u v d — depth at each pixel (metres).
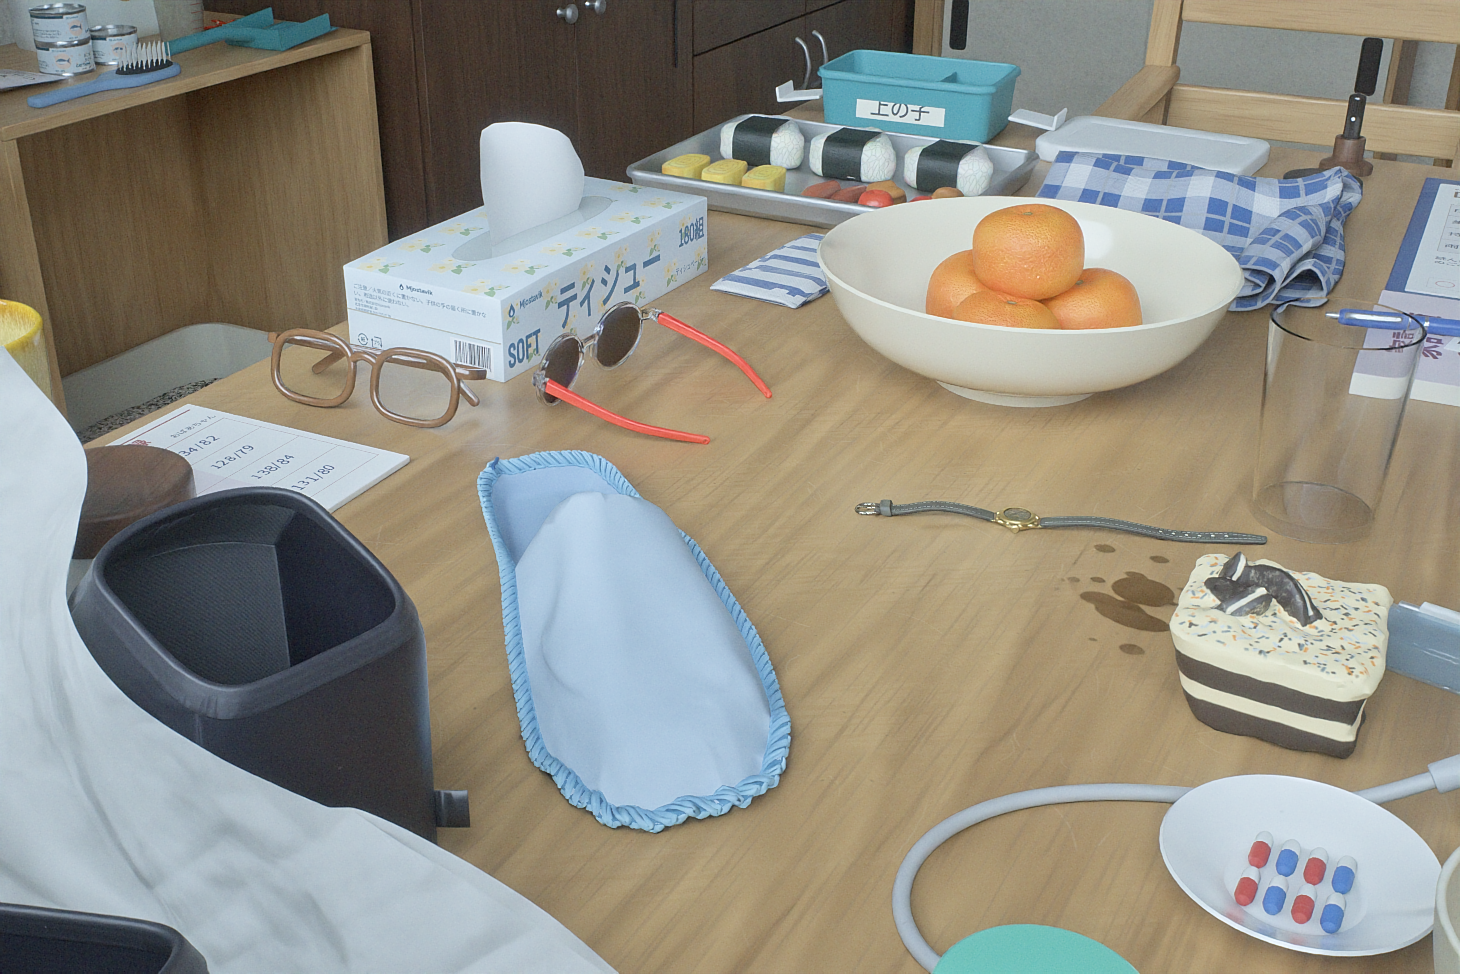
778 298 1.038
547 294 0.944
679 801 0.568
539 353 0.951
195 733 0.452
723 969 0.507
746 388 0.922
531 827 0.569
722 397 0.910
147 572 0.545
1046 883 0.544
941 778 0.596
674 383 0.928
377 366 0.874
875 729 0.623
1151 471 0.828
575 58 2.631
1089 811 0.579
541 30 2.527
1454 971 0.418
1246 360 0.964
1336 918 0.515
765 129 1.311
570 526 0.643
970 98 1.371
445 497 0.797
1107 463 0.836
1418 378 0.909
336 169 2.358
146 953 0.372
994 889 0.541
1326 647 0.601
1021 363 0.826
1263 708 0.604
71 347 2.352
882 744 0.614
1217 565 0.655
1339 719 0.590
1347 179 1.157
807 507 0.790
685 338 0.991
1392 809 0.581
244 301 2.555
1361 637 0.608
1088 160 1.221
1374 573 0.735
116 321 2.416
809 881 0.544
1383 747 0.615
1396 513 0.788
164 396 2.473
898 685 0.651
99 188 2.336
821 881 0.544
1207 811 0.558
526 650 0.637
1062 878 0.546
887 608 0.704
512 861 0.553
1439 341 0.961
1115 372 0.835
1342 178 1.155
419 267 0.952
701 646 0.615
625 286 1.018
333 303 2.465
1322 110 1.744
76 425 2.363
